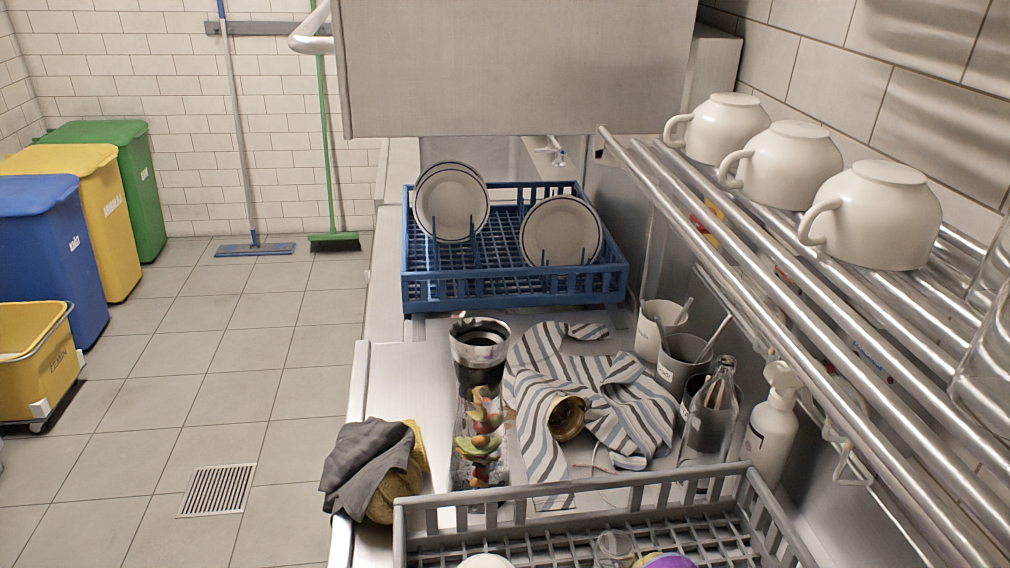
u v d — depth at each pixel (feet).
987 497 1.048
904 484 1.015
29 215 7.128
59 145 8.890
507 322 4.328
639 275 4.401
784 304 1.602
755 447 2.888
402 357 3.929
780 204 2.093
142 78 9.983
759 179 2.112
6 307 7.285
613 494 3.040
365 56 3.184
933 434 1.176
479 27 3.192
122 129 9.601
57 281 7.676
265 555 5.827
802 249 1.878
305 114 10.630
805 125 2.151
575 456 3.249
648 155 2.548
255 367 8.220
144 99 10.144
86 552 5.788
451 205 5.217
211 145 10.663
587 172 5.763
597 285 4.694
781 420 2.796
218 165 10.850
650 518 2.875
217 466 6.727
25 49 9.539
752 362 3.367
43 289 7.685
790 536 2.491
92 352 8.382
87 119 10.170
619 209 4.870
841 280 1.709
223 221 11.369
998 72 1.938
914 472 1.019
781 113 3.122
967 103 2.054
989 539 2.037
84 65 9.768
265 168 10.994
